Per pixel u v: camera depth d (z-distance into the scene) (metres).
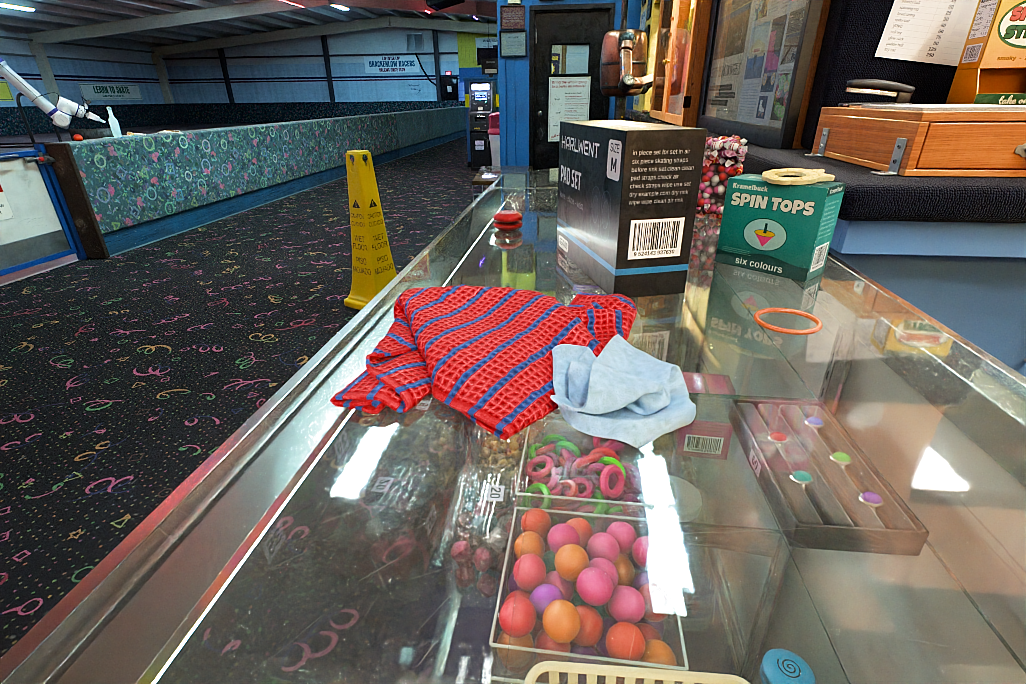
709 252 1.381
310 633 1.265
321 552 1.491
